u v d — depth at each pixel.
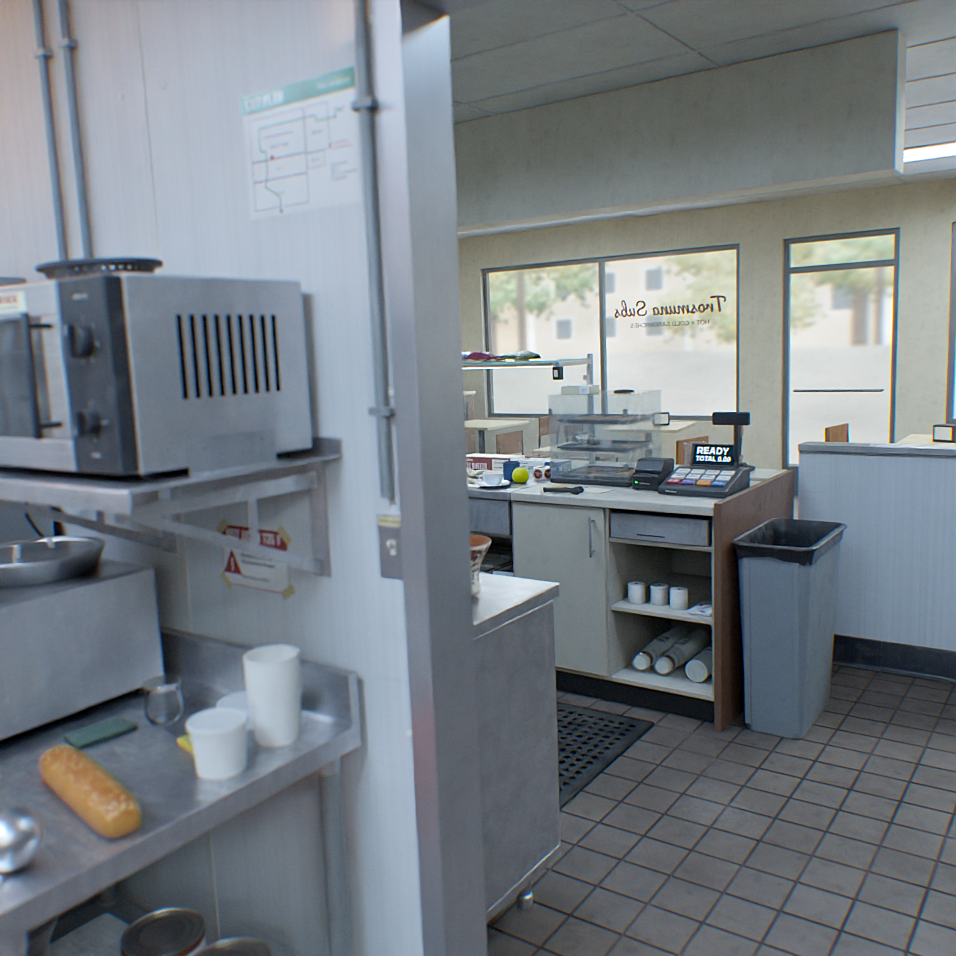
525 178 4.784
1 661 1.614
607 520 3.760
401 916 1.722
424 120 1.492
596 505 3.746
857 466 4.086
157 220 1.847
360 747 1.722
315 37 1.540
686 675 3.832
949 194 7.553
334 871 1.694
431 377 1.541
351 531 1.655
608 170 4.510
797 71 3.941
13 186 2.132
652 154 4.368
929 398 7.856
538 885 2.613
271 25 1.593
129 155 1.869
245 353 1.502
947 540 3.916
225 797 1.432
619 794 3.117
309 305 1.636
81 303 1.325
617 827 2.908
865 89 3.799
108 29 1.851
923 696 3.838
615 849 2.781
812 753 3.361
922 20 3.622
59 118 1.990
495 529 4.074
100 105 1.901
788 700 3.463
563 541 3.875
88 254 1.969
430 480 1.554
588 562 3.819
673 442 9.275
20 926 1.167
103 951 2.023
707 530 3.509
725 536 3.495
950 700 3.786
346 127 1.527
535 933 2.402
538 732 2.402
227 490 1.515
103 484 1.369
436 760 1.609
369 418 1.591
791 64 3.951
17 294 1.420
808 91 3.927
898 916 2.411
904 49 3.815
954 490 3.873
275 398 1.560
